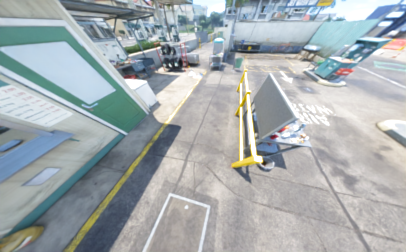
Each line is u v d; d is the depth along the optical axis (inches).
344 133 84.30
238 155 70.64
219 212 49.05
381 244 41.53
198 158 69.17
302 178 59.69
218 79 172.50
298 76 179.91
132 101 82.89
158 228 45.20
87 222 46.79
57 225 46.18
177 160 68.32
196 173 62.17
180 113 105.44
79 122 54.41
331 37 225.91
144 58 182.19
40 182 46.04
